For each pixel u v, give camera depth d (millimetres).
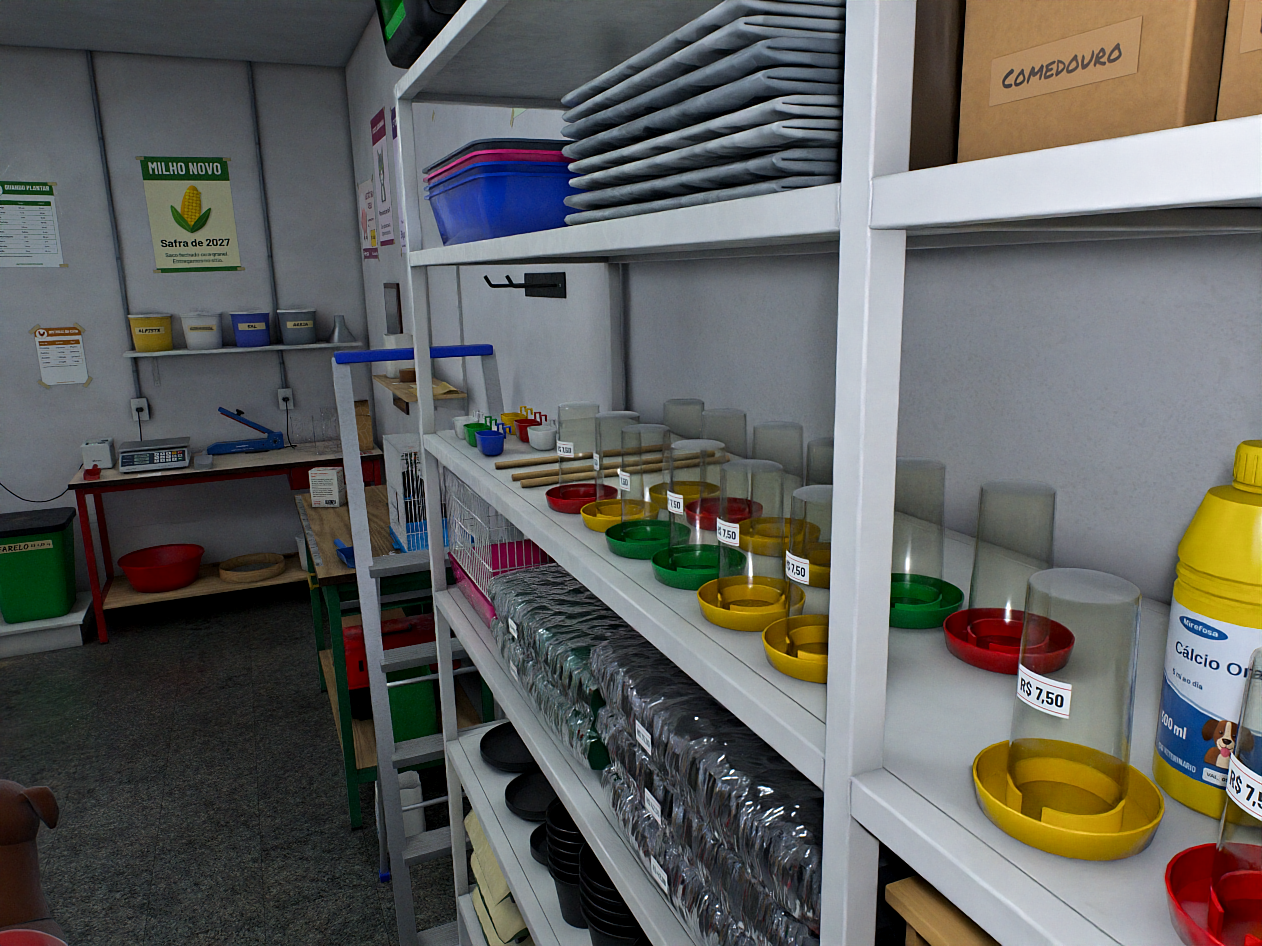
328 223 5137
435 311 3480
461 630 1541
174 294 4892
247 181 4929
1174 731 479
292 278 5117
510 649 1329
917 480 1054
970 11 415
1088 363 824
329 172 5087
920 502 1054
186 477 4547
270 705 3869
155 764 3416
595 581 878
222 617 4894
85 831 3007
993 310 920
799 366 1251
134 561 4883
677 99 673
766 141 578
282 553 5390
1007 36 397
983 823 470
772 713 591
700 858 764
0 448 4705
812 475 1252
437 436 1641
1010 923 410
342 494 3630
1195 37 325
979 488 965
